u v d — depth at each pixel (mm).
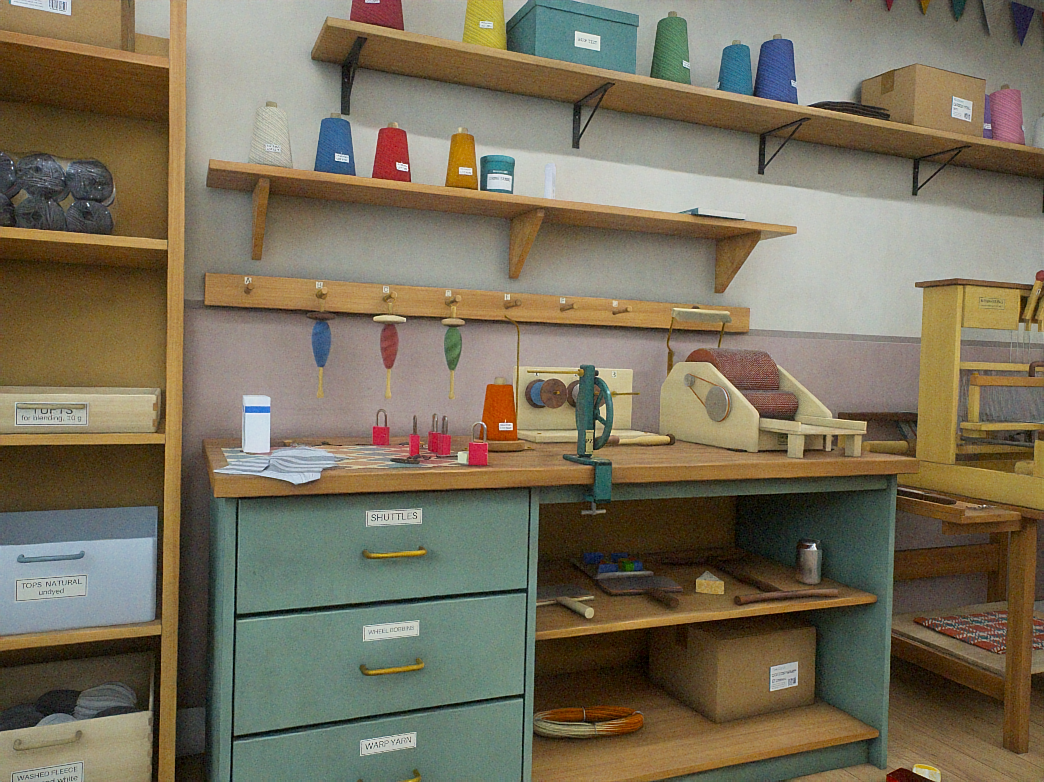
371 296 2162
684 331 2591
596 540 2435
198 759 2043
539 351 2399
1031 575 2197
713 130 2602
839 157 2804
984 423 2371
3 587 1535
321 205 2140
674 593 2061
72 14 1573
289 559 1496
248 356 2085
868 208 2864
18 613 1546
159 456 1986
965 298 2395
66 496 1914
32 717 1731
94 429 1577
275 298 2068
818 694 2290
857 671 2161
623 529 2470
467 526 1628
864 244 2864
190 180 2016
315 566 1515
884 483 2073
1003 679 2253
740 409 2090
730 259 2529
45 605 1563
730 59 2442
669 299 2565
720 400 2141
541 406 2277
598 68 2169
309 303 2101
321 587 1521
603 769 1844
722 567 2288
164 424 1819
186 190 2014
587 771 1833
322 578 1521
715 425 2185
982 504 2291
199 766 2008
